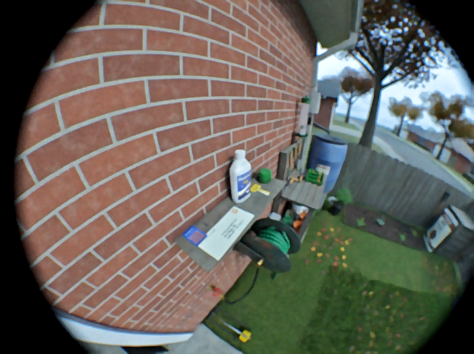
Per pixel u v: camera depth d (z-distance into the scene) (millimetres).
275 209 1429
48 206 85
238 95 490
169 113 298
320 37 1083
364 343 508
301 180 1521
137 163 268
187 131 368
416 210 1567
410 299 660
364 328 628
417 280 827
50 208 89
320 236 1803
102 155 187
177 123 330
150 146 286
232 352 636
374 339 499
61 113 82
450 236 766
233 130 545
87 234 171
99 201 198
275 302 1087
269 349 668
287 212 1887
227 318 930
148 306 352
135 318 285
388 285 966
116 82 156
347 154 2105
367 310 791
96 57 93
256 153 778
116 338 160
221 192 614
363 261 1360
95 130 158
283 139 1093
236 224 521
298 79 983
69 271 110
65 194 122
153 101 248
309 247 1664
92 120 145
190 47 249
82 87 100
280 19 469
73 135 119
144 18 115
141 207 305
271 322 905
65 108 86
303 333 775
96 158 176
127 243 276
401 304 685
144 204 312
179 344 617
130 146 240
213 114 427
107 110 166
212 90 381
